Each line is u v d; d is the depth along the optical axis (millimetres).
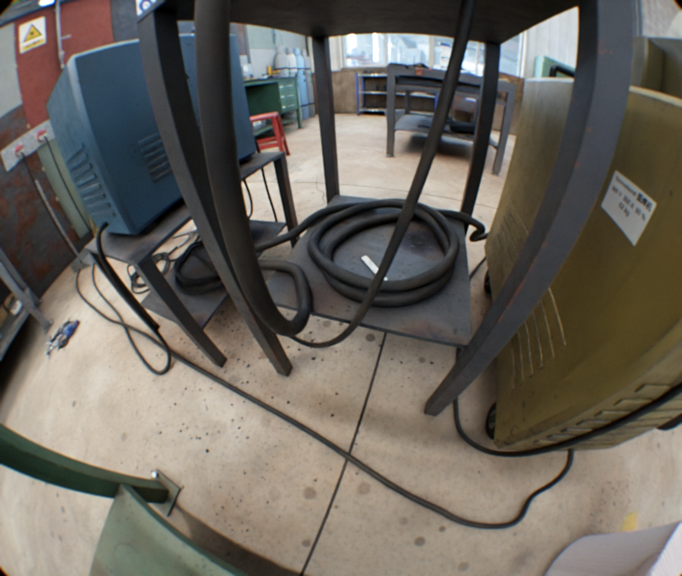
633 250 136
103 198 327
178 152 213
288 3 168
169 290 442
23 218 697
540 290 201
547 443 276
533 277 194
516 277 217
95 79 165
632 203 131
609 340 163
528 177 430
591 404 170
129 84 236
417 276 406
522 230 458
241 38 2023
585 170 110
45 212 891
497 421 390
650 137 77
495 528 309
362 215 621
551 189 150
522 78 2535
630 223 138
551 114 285
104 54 147
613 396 143
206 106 103
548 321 311
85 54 112
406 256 499
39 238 888
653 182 92
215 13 64
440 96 160
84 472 189
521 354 380
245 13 172
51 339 697
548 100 282
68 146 238
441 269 410
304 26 284
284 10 191
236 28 1843
